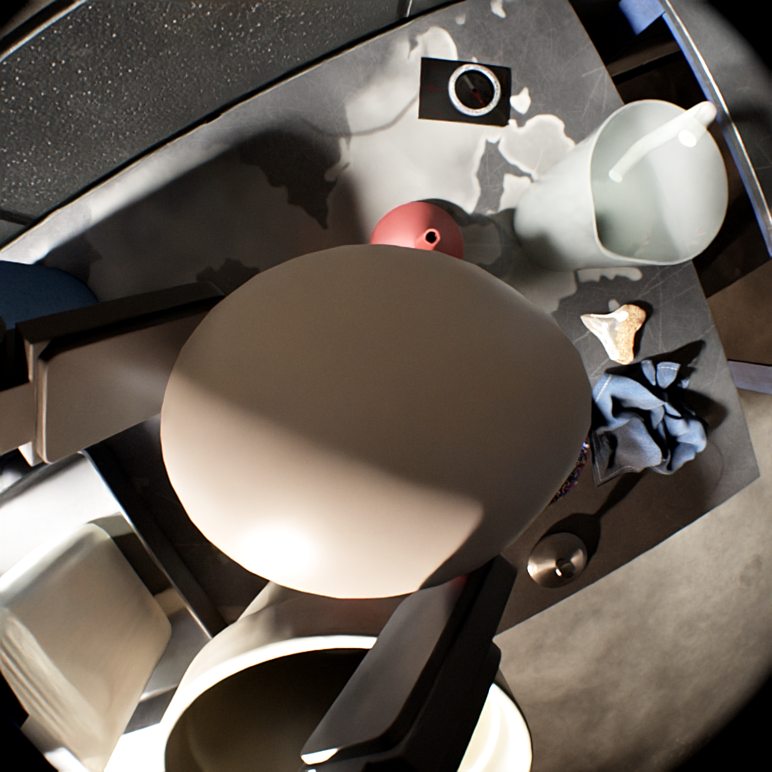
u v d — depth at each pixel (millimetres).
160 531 427
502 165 409
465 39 391
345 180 404
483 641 60
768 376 588
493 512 55
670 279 434
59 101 264
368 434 51
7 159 285
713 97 419
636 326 423
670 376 398
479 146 406
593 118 408
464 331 55
